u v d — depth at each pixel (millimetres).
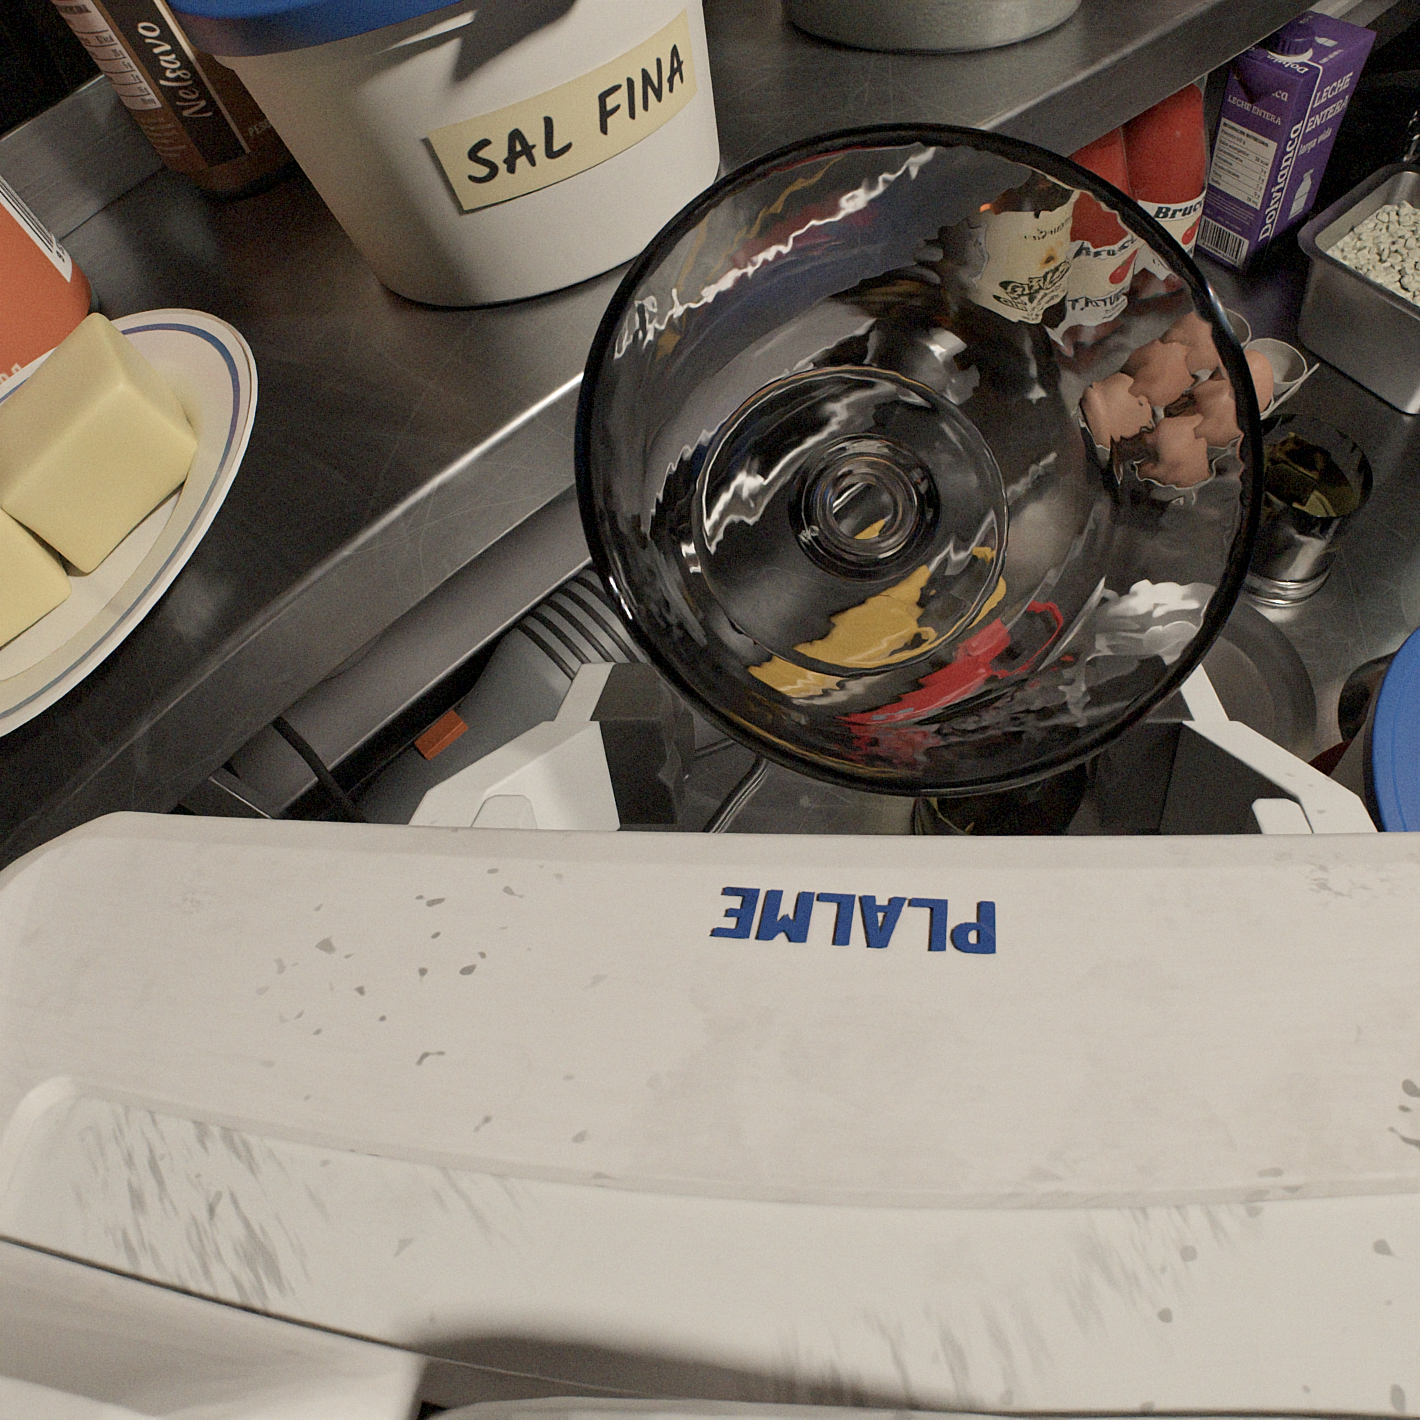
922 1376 53
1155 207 619
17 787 183
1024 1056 69
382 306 228
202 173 270
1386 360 597
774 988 77
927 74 237
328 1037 77
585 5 154
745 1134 67
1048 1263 58
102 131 282
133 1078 74
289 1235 64
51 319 239
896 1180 62
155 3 214
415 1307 59
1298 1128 60
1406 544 577
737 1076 71
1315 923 75
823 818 572
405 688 661
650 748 130
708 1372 55
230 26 144
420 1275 61
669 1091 70
